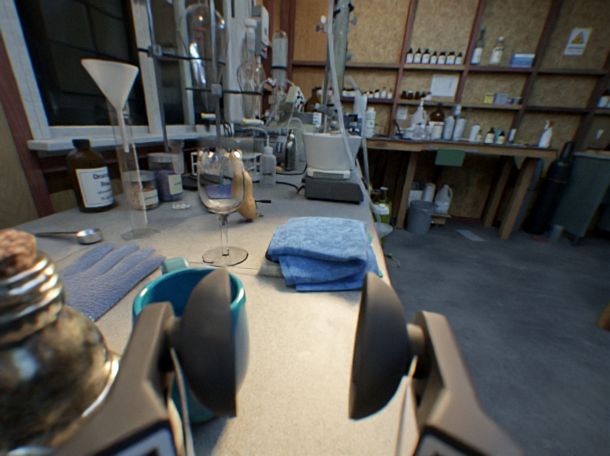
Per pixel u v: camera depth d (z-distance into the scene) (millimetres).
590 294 1826
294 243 430
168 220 636
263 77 2372
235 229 608
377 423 228
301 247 423
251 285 407
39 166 638
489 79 2684
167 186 750
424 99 2590
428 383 63
